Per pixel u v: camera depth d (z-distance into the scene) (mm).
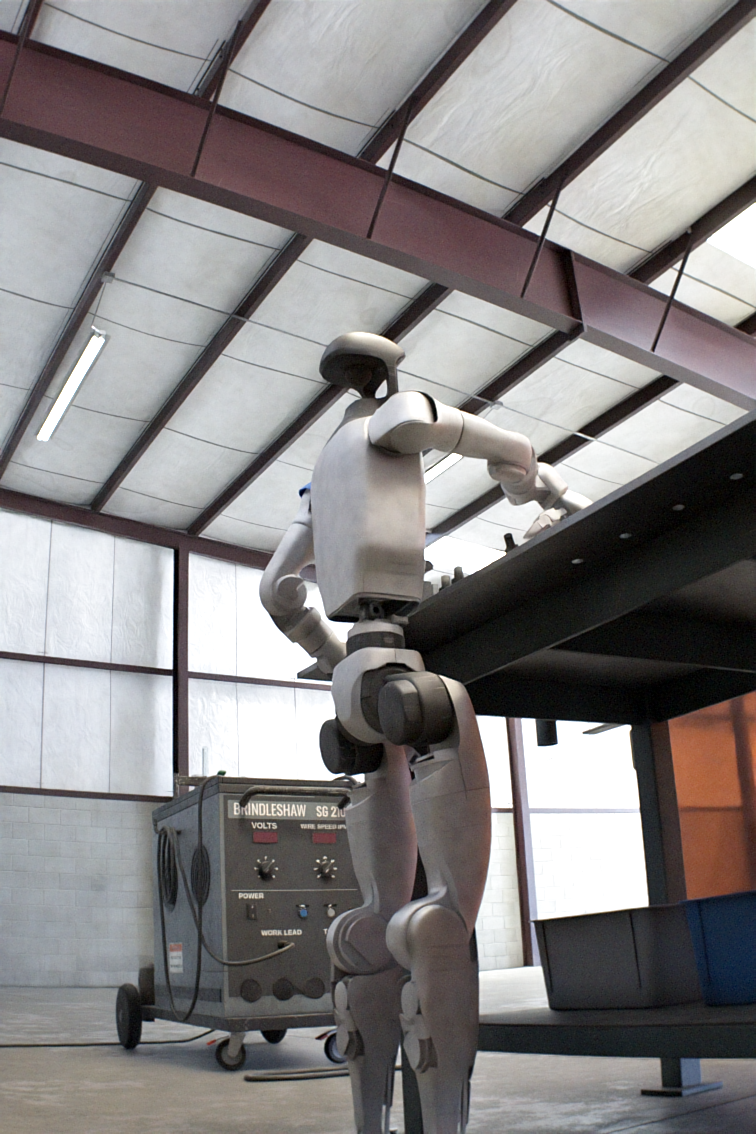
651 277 9555
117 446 13234
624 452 12915
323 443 12997
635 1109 1800
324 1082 2598
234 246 9673
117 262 9921
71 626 14116
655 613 1741
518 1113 1899
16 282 10171
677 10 6924
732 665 1802
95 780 13577
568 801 17169
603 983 1615
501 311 10441
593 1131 1628
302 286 10204
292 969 3050
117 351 11269
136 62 7611
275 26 7296
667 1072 1959
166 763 14148
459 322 10671
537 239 9160
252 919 3052
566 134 8196
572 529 1380
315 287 10213
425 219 8609
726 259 9452
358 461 1603
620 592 1469
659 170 8469
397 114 8072
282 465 13589
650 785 2152
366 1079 1469
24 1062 3084
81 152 7163
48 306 10562
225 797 3154
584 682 2156
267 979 3008
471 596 1611
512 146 8355
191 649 14885
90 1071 2888
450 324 10714
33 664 13726
